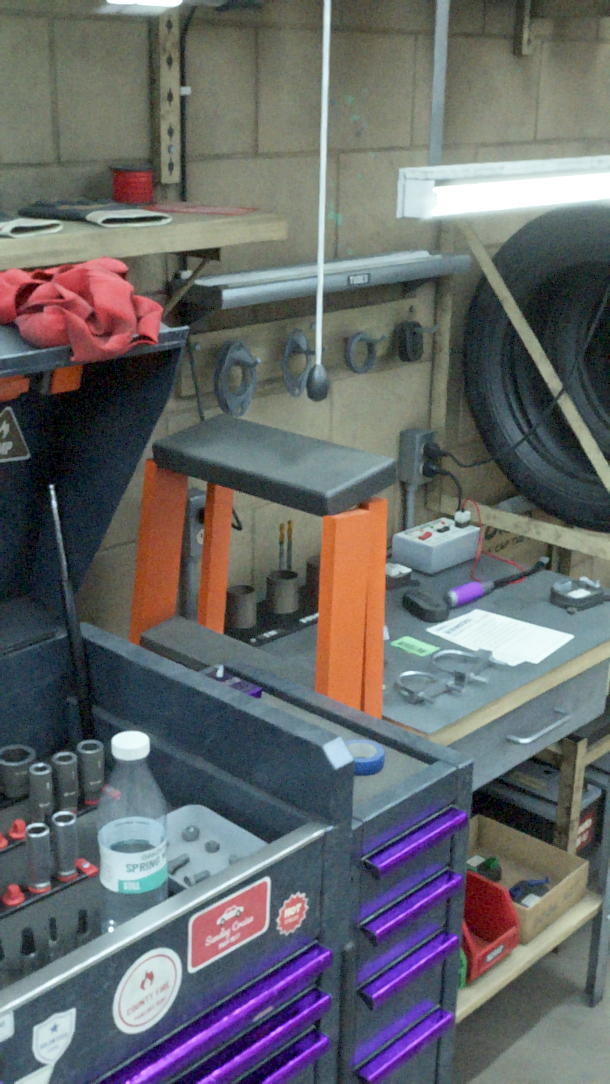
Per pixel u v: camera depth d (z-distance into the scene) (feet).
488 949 7.841
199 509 7.458
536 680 7.092
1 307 4.166
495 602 8.031
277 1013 4.590
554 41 9.071
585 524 8.603
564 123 9.388
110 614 7.390
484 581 8.122
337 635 6.086
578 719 7.686
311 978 4.560
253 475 6.207
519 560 10.380
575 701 7.605
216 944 4.255
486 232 9.038
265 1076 4.554
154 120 6.744
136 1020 4.062
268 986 4.439
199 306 7.114
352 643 6.175
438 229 8.655
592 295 9.111
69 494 5.118
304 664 7.148
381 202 8.188
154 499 6.755
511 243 8.437
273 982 4.459
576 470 8.625
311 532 8.473
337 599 6.037
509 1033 8.655
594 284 9.067
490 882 8.111
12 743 5.271
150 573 6.893
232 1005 4.346
